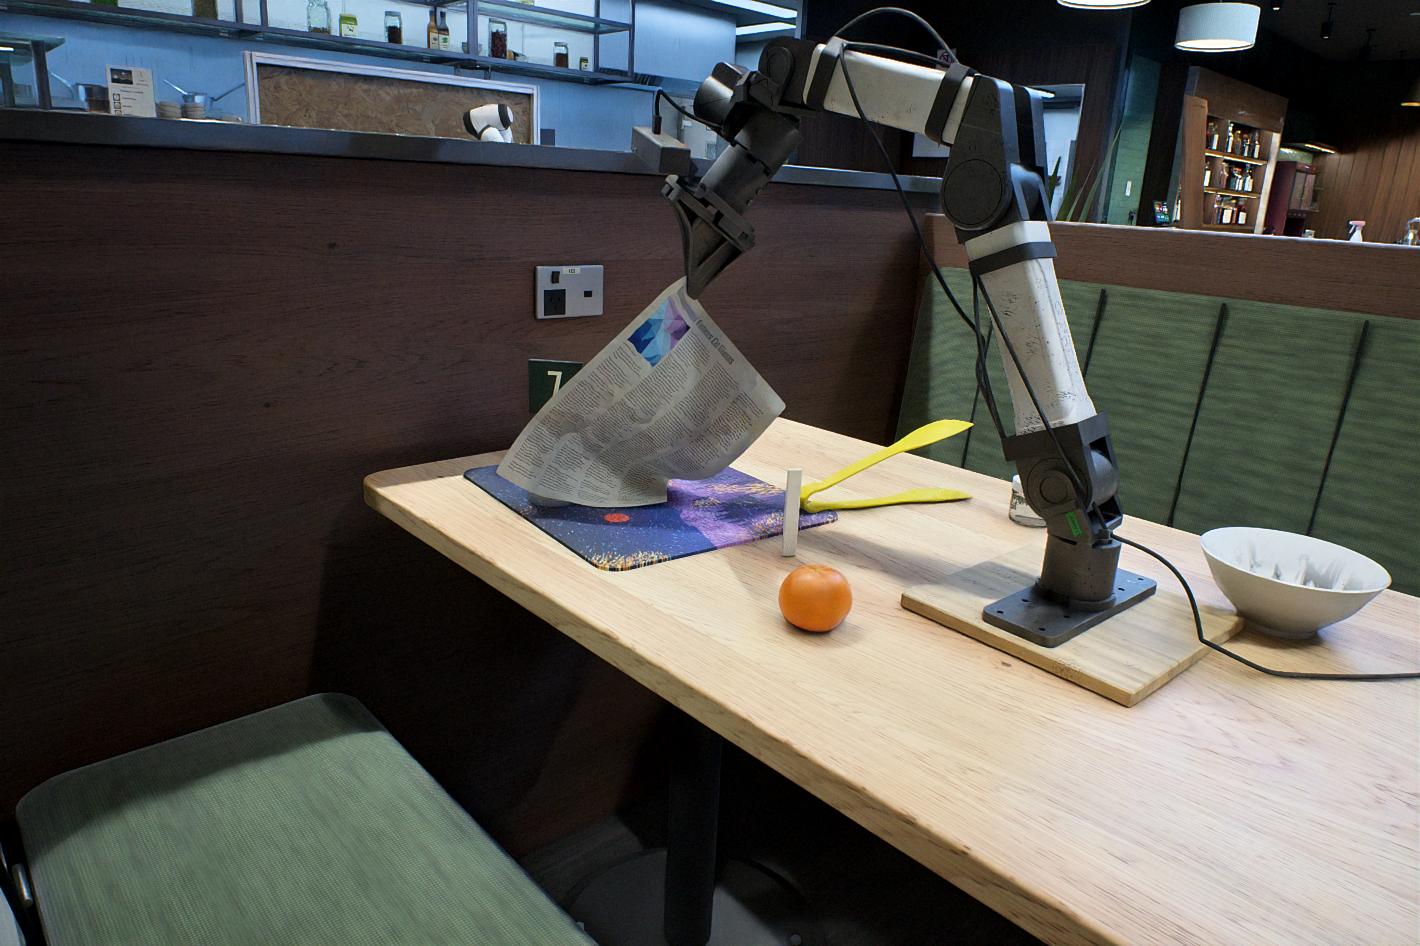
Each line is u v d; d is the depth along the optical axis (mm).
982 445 1764
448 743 1391
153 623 1062
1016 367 805
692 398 1049
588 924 1396
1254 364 1421
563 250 1320
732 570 911
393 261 1154
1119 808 573
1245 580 795
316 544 1175
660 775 1744
